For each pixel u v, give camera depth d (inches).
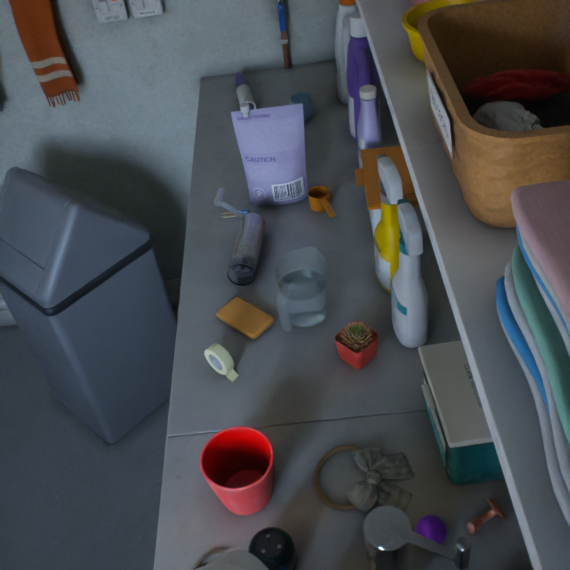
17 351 105.20
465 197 26.67
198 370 50.22
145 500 84.08
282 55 82.98
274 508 41.59
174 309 107.82
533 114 29.62
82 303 76.78
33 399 97.88
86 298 76.93
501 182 24.22
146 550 79.37
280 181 61.54
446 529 38.24
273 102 77.63
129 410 89.56
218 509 41.98
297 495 42.03
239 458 42.89
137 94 85.56
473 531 38.72
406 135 31.38
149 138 89.61
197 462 44.57
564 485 17.72
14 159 90.90
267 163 60.74
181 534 41.08
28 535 82.52
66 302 74.77
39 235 74.18
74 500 85.24
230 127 74.76
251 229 57.90
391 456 42.90
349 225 60.23
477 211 26.07
